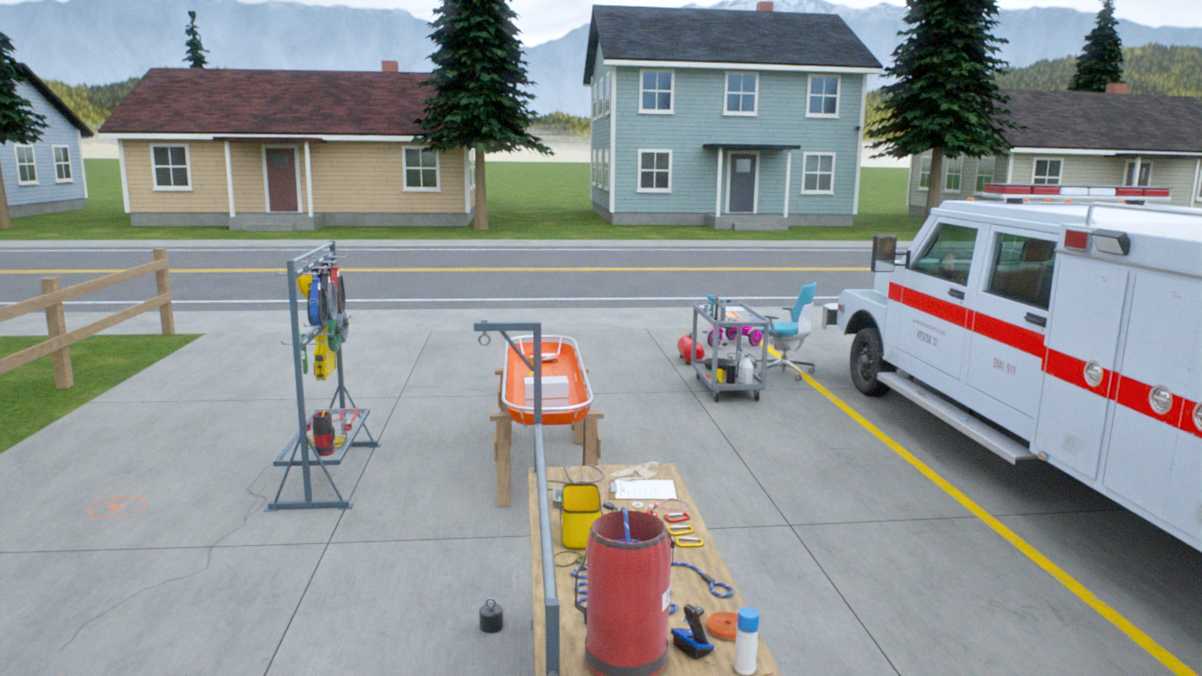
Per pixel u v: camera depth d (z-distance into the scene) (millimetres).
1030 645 4023
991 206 6160
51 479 5867
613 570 2286
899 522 5401
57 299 7883
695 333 8771
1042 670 3822
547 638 2270
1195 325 3894
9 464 6128
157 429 6976
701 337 10883
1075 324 4768
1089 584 4614
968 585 4599
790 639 4066
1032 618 4265
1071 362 4806
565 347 7139
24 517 5246
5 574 4530
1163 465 4103
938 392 8455
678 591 2892
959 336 6456
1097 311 4580
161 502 5525
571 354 6982
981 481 6108
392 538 5077
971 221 6358
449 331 11026
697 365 8812
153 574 4578
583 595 2857
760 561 4857
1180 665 3855
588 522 3161
